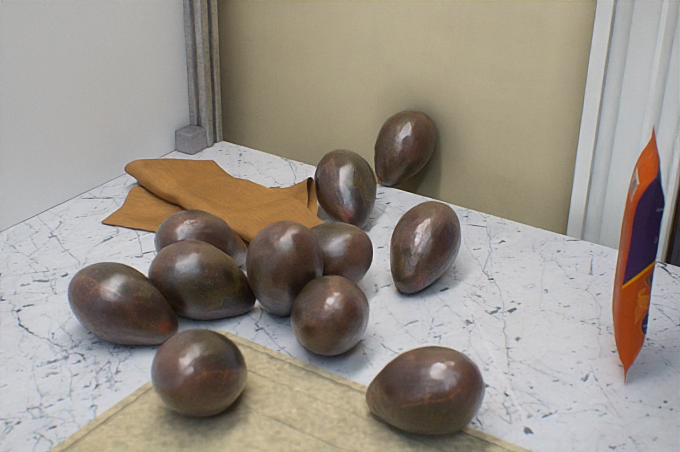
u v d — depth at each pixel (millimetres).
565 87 1050
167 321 825
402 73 1158
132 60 1121
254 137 1329
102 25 1068
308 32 1213
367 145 1227
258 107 1305
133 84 1133
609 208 1055
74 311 818
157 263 847
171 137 1214
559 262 981
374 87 1188
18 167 1020
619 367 820
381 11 1143
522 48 1061
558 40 1035
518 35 1058
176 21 1167
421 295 920
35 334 851
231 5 1265
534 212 1129
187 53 1193
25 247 993
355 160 1034
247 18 1258
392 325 873
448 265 919
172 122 1208
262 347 835
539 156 1098
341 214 1016
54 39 1016
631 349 784
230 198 1071
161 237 896
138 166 1098
